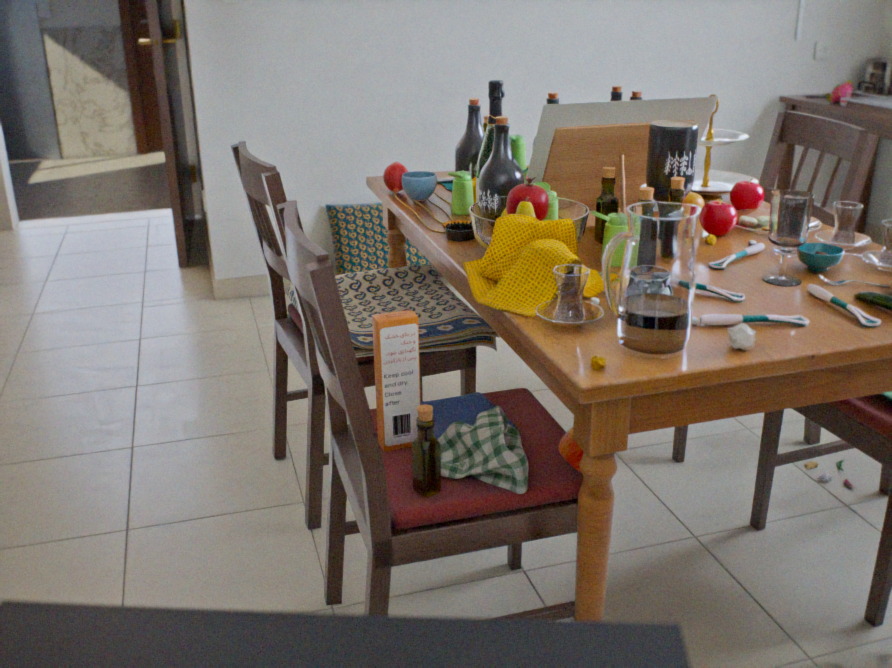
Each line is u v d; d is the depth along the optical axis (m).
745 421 2.749
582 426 1.355
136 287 4.037
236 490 2.419
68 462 2.568
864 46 4.316
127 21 6.798
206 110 3.579
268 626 0.689
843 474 2.448
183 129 4.760
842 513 2.270
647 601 1.965
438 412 1.804
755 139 4.332
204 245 4.660
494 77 3.861
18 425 2.787
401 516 1.479
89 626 0.690
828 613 1.914
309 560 2.123
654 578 2.040
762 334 1.418
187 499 2.379
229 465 2.544
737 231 1.986
